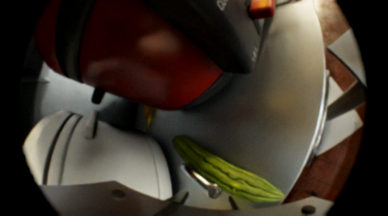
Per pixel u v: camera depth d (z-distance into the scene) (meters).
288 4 0.114
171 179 0.189
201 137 0.176
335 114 0.299
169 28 0.072
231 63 0.097
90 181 0.078
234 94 0.159
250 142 0.120
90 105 0.371
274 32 0.131
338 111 0.267
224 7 0.052
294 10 0.105
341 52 0.113
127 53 0.073
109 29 0.054
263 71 0.134
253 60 0.092
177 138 0.177
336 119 0.357
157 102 0.143
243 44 0.075
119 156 0.132
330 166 0.303
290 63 0.107
